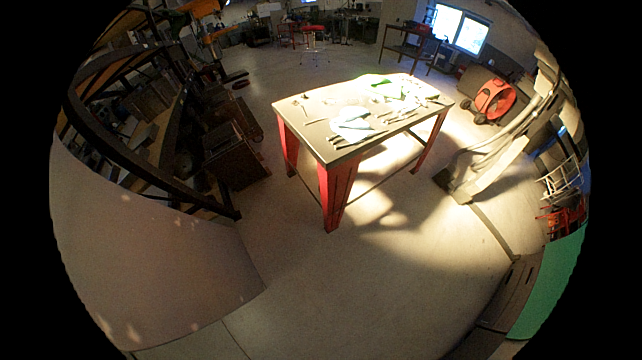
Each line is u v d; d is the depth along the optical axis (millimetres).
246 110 1156
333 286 645
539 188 774
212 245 485
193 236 409
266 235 788
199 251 393
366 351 431
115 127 1873
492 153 782
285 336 499
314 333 511
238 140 625
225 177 708
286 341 482
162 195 929
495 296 403
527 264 326
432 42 2253
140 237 199
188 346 348
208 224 545
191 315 190
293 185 939
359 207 854
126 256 133
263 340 476
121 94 678
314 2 3661
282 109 397
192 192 482
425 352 355
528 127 320
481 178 616
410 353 376
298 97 428
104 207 121
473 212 776
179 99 652
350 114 343
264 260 718
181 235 354
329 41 3532
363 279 655
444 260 652
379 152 1051
